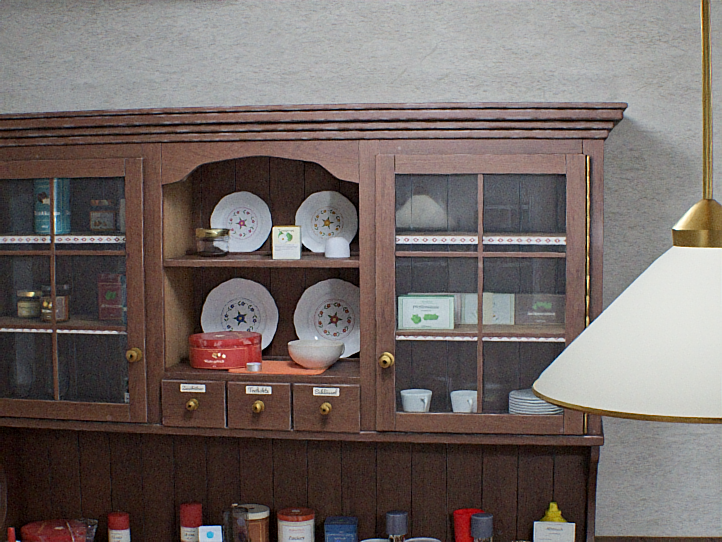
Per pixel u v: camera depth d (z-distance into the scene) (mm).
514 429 2972
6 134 3110
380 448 3371
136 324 3098
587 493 3226
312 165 3341
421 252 2980
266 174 3362
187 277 3362
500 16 3259
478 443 2998
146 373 3111
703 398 1257
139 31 3414
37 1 3455
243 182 3374
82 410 3139
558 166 2908
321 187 3342
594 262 2933
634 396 1288
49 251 3126
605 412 1297
